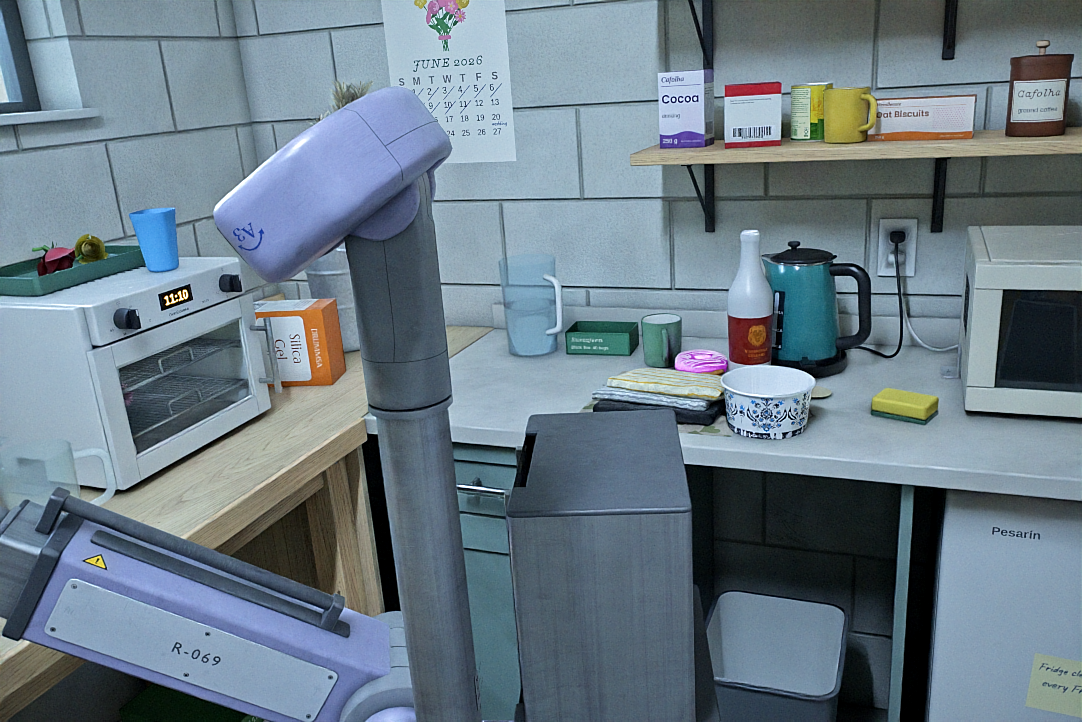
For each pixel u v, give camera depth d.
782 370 1.533
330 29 2.108
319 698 0.867
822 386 1.656
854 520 2.017
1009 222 1.720
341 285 2.015
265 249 0.507
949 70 1.678
